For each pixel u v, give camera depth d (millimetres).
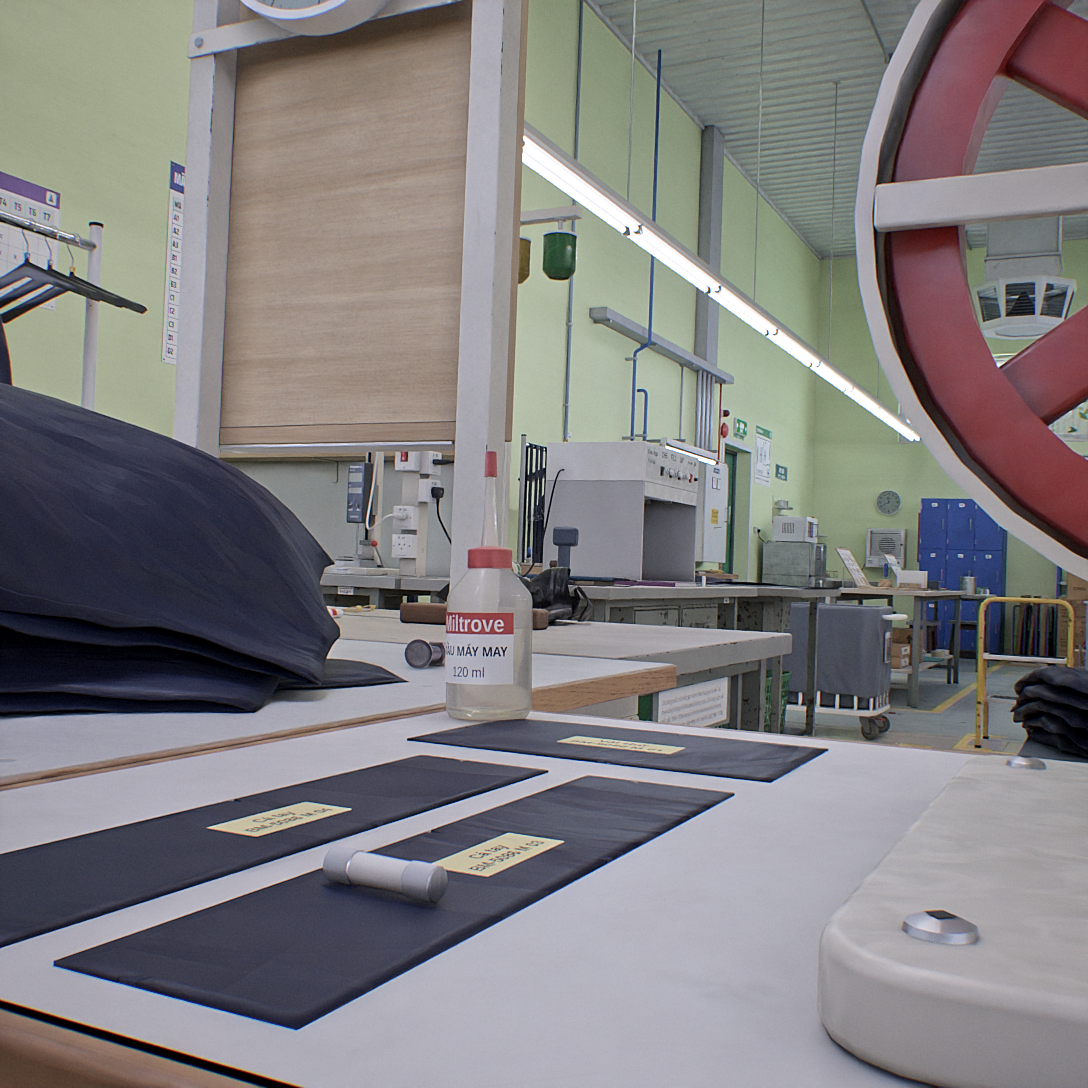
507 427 1266
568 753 596
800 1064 231
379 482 3886
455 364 1287
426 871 323
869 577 13947
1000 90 543
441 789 489
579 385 8094
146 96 4468
